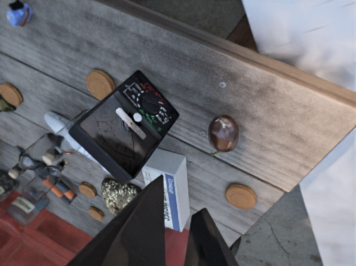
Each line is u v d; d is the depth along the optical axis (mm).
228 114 297
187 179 407
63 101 424
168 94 318
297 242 1672
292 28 272
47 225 2582
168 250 463
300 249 1703
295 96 250
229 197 368
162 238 89
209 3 1008
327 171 362
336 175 359
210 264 119
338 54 269
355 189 360
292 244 1708
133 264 60
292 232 1633
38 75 409
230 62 257
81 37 322
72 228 2609
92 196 579
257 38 294
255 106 275
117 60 320
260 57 266
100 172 519
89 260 91
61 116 448
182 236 489
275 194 343
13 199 2693
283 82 247
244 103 279
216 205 416
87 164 522
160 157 374
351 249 435
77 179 588
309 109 252
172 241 479
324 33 263
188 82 294
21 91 461
